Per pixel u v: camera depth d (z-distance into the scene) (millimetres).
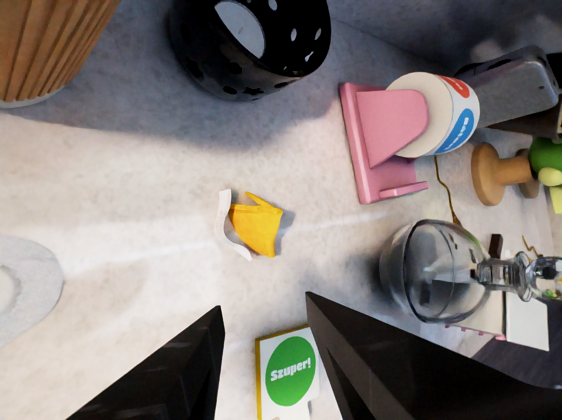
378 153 262
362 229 276
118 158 160
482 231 441
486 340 413
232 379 187
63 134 147
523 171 414
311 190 242
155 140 173
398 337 61
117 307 153
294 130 238
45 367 135
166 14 184
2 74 95
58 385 137
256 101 218
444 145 241
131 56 169
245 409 190
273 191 220
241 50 144
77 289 144
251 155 211
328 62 270
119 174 160
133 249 160
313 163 247
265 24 215
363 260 273
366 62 306
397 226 310
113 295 153
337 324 70
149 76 174
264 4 206
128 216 161
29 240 135
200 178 187
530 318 281
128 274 158
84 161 151
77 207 147
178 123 182
